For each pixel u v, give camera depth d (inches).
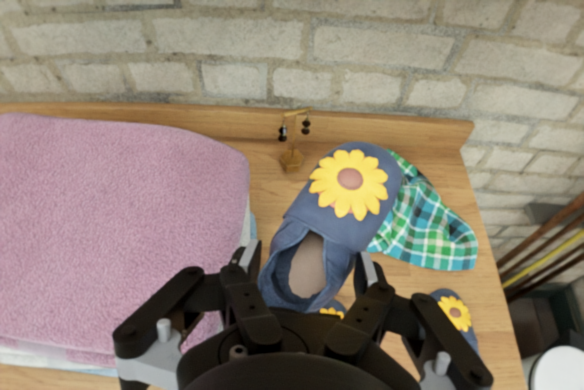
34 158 12.42
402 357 17.14
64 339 9.40
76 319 9.72
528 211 32.25
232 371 3.16
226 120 22.77
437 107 22.91
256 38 18.73
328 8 17.29
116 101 22.55
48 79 20.63
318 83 21.31
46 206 11.72
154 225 11.54
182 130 14.01
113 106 21.81
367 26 18.25
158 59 19.93
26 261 10.60
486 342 17.73
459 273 19.79
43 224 11.36
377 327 5.65
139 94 22.14
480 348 17.55
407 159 24.15
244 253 7.42
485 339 17.82
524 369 37.52
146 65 20.16
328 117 22.53
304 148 24.05
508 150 26.27
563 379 34.11
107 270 10.62
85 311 9.87
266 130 23.53
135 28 18.05
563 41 18.09
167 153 13.19
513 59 19.35
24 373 15.29
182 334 5.79
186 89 21.76
